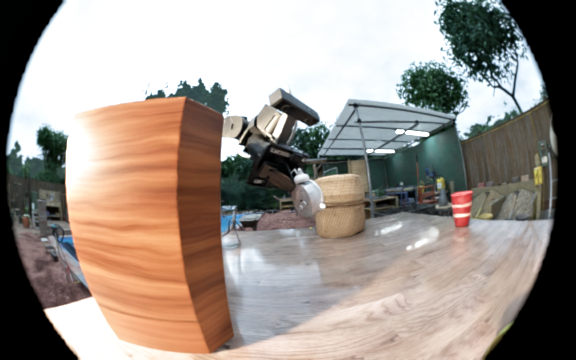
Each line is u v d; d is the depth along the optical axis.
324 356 0.133
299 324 0.219
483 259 0.165
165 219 0.150
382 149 6.137
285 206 13.287
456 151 2.868
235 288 0.365
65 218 3.069
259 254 0.650
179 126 0.165
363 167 4.063
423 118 3.222
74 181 0.103
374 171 7.184
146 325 0.111
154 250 0.140
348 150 6.640
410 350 0.086
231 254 0.654
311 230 1.041
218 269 0.195
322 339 0.171
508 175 1.193
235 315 0.248
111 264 0.113
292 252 0.649
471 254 0.220
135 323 0.104
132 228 0.134
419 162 4.616
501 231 0.192
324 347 0.152
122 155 0.137
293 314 0.251
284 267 0.500
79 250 0.092
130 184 0.139
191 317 0.140
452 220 0.538
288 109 0.303
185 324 0.134
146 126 0.151
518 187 0.812
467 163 2.555
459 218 0.429
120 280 0.114
